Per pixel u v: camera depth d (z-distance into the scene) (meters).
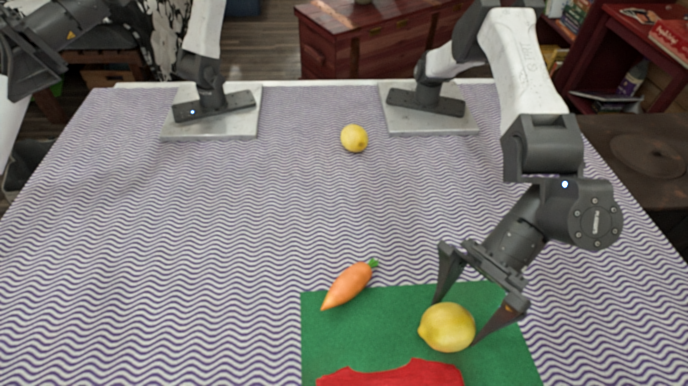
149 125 0.906
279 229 0.702
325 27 1.787
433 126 0.901
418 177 0.806
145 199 0.745
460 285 0.628
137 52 1.838
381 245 0.683
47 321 0.573
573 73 2.025
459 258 0.470
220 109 0.907
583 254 0.680
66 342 0.552
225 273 0.636
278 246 0.676
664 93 1.507
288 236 0.692
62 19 0.557
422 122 0.911
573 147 0.423
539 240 0.426
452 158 0.850
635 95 2.084
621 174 0.991
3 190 1.361
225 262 0.651
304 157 0.841
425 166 0.830
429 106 0.930
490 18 0.515
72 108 2.160
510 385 0.524
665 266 0.667
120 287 0.614
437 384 0.514
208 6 0.771
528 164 0.426
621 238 0.707
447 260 0.451
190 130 0.869
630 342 0.572
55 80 0.585
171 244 0.674
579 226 0.361
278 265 0.649
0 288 0.608
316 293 0.612
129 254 0.657
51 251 0.658
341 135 0.840
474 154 0.862
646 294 0.628
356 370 0.532
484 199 0.767
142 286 0.616
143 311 0.587
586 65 1.967
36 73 0.568
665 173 1.000
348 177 0.801
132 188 0.764
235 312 0.590
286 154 0.846
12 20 0.519
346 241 0.687
